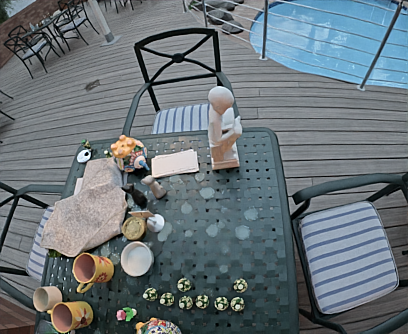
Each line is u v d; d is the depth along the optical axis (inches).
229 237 22.61
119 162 25.56
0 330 25.91
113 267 21.68
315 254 28.70
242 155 27.76
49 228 22.27
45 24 106.17
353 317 35.08
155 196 25.37
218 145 22.82
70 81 101.68
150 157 29.51
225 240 22.46
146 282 20.87
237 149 28.40
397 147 55.22
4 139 86.39
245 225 23.02
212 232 23.02
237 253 21.58
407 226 42.71
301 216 33.79
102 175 28.43
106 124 75.99
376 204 47.61
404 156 53.20
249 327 17.38
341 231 29.61
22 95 108.96
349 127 61.55
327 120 64.00
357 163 54.70
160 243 23.01
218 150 23.25
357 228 29.31
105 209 25.34
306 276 28.68
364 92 69.35
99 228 23.35
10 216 31.21
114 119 76.72
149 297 18.37
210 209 24.58
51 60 129.71
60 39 156.96
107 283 21.02
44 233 21.34
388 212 45.82
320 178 54.12
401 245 40.83
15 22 172.34
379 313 33.99
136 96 40.54
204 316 18.50
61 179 65.35
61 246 21.68
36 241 34.77
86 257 20.15
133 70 94.01
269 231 22.31
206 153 28.63
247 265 20.78
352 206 31.68
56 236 21.91
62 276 21.67
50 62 127.81
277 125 65.14
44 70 121.98
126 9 163.00
